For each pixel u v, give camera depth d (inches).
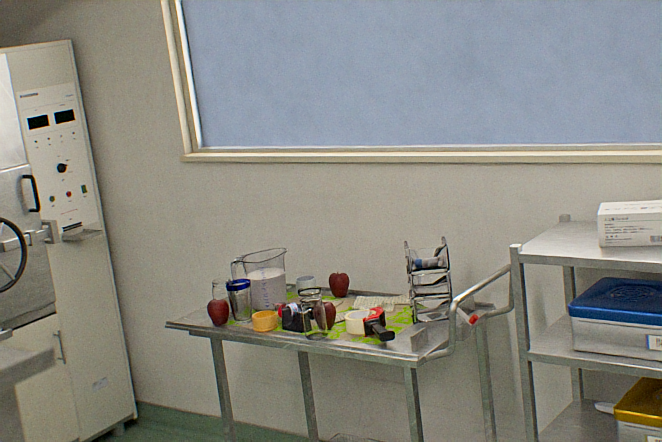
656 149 120.88
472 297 132.39
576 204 126.77
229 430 141.57
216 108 163.43
